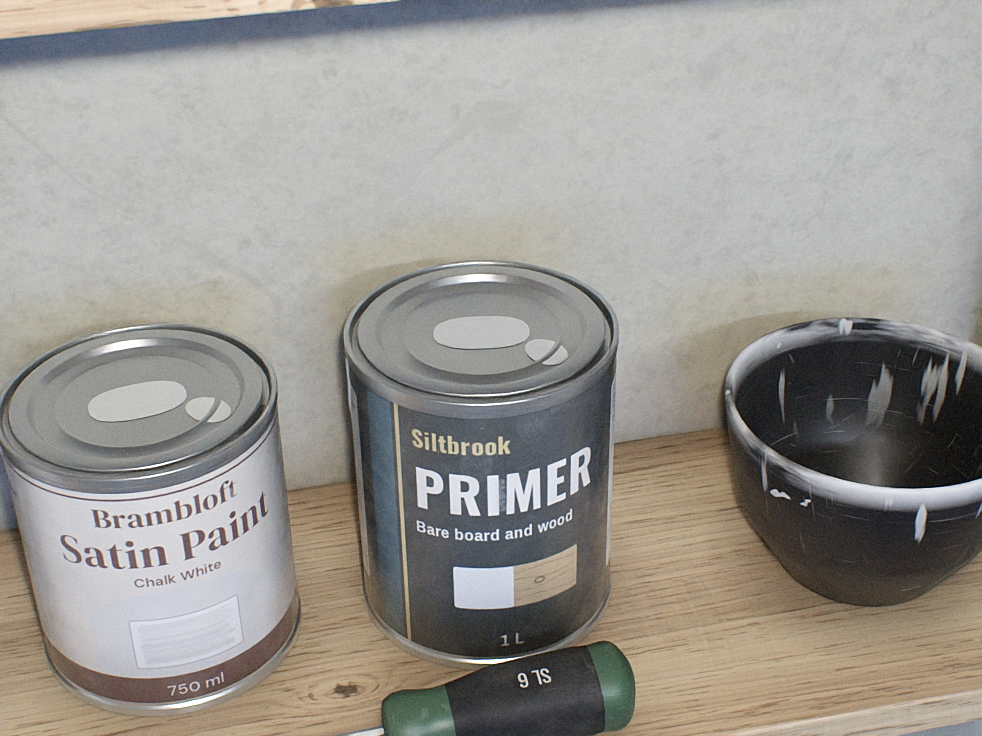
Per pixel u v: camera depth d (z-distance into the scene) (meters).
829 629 0.672
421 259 0.710
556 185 0.704
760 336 0.773
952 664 0.653
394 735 0.599
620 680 0.608
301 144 0.668
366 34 0.648
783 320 0.771
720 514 0.738
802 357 0.720
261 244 0.689
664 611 0.683
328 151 0.672
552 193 0.706
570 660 0.614
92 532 0.587
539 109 0.683
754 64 0.693
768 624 0.675
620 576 0.703
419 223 0.700
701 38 0.681
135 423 0.605
